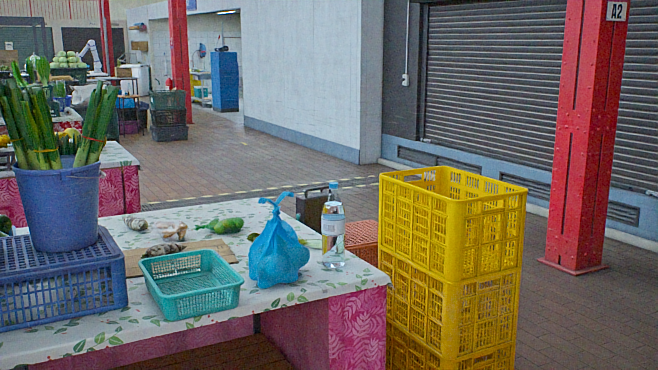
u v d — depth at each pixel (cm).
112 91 195.9
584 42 430.5
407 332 289.1
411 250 278.9
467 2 693.8
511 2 635.1
